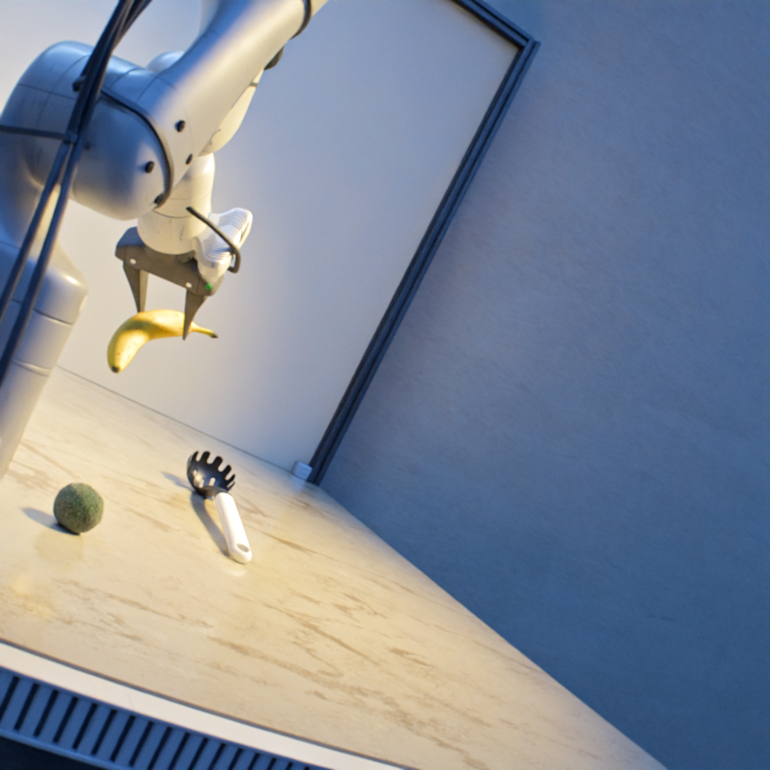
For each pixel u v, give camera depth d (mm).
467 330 2215
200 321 1902
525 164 2203
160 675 634
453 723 850
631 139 2298
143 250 1054
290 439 2019
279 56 880
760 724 2822
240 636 806
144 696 595
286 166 1915
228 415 1957
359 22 1920
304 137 1919
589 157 2262
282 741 635
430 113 2015
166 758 582
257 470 1816
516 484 2330
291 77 1887
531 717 998
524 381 2292
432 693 916
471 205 2169
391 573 1453
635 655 2568
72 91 556
